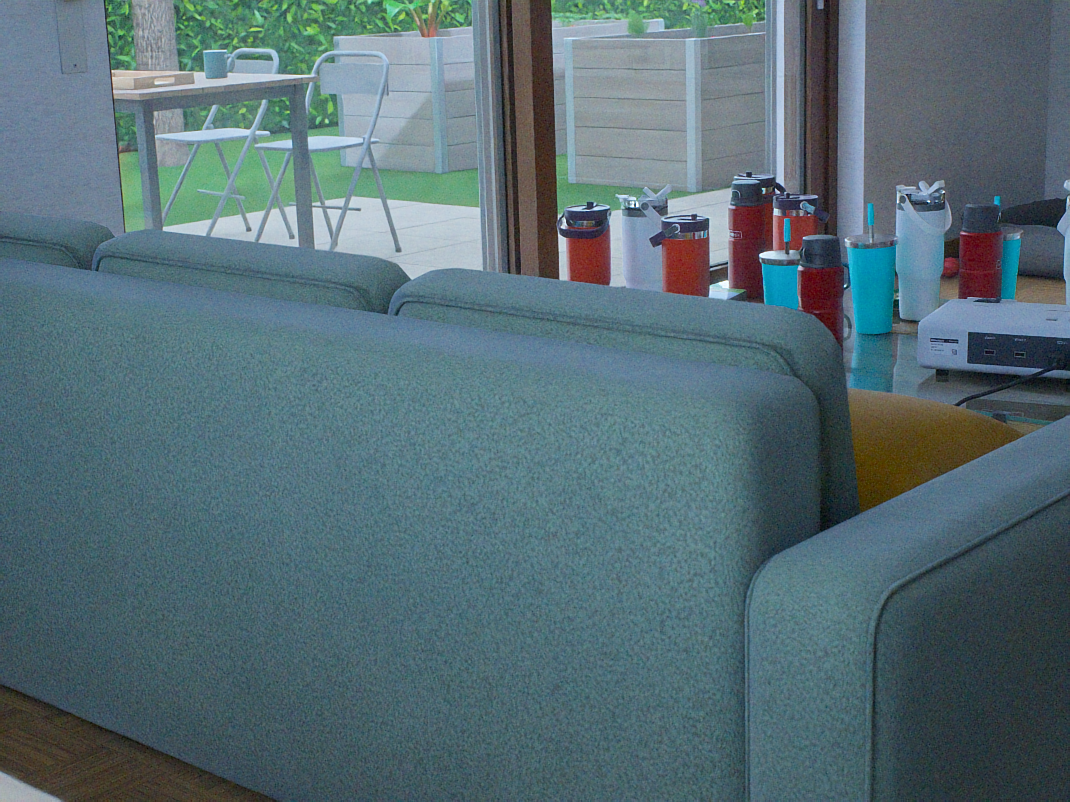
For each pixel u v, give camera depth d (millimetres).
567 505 1748
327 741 2073
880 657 1565
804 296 3044
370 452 1913
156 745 2331
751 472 1621
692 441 1634
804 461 1680
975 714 1691
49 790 2556
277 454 2027
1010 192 6867
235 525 2116
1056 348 2962
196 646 2210
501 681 1862
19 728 2769
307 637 2065
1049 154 7043
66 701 2446
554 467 1749
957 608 1640
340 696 2041
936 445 2147
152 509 2217
